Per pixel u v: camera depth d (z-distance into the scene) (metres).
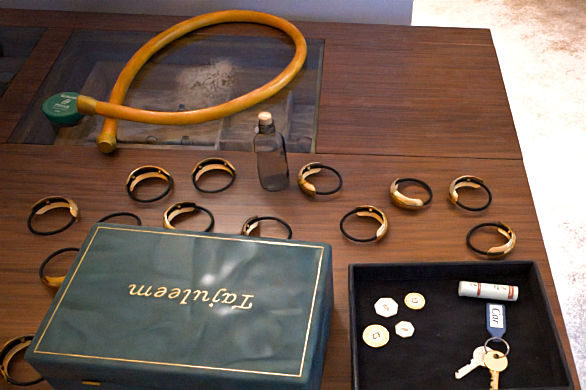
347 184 0.702
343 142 0.752
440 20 2.765
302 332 0.455
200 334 0.450
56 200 0.646
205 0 1.001
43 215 0.646
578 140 2.242
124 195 0.672
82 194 0.670
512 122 0.796
